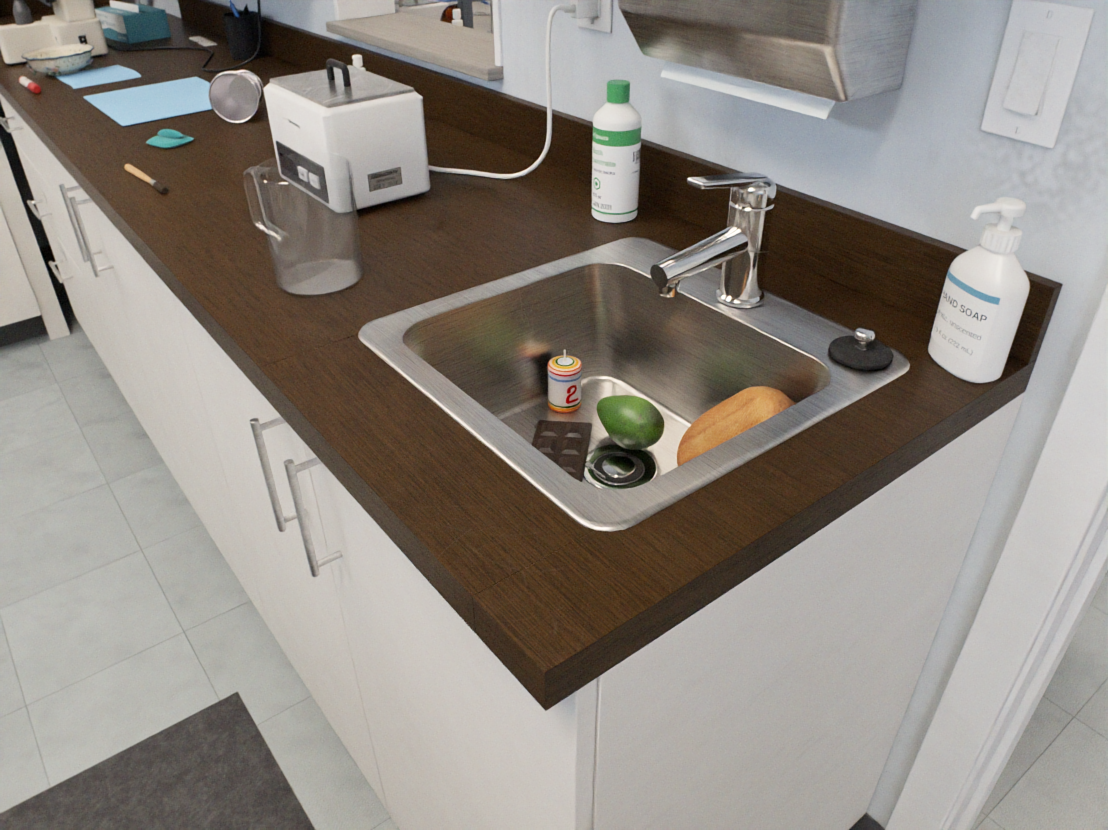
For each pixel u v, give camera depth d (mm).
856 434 699
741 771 805
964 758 1037
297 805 1378
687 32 847
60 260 2382
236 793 1388
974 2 728
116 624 1706
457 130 1446
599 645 527
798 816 1017
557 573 570
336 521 872
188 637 1678
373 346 822
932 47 774
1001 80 730
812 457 673
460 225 1085
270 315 884
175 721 1514
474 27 2224
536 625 532
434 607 711
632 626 542
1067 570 838
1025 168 746
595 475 897
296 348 826
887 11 737
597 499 631
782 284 935
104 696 1558
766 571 630
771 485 645
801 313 874
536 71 1258
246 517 1319
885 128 843
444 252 1014
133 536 1926
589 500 630
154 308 1326
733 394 902
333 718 1348
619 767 628
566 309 988
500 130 1355
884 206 876
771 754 838
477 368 941
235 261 1001
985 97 752
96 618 1719
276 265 989
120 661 1627
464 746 793
